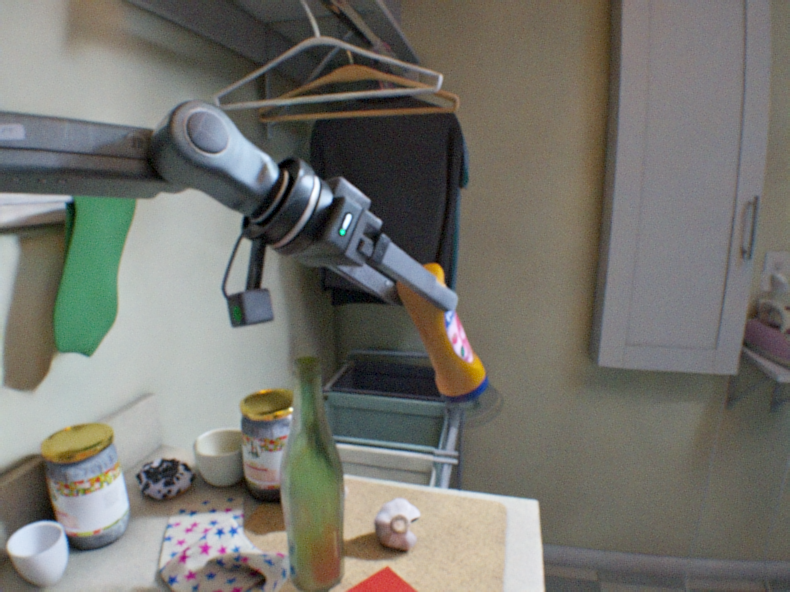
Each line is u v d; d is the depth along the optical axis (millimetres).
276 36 1101
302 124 1326
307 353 1447
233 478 665
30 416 563
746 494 1447
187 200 859
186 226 861
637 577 1576
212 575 497
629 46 1156
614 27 1228
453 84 1414
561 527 1638
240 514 615
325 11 982
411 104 1095
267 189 313
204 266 922
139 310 755
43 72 547
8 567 490
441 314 422
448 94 859
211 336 956
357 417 1340
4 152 238
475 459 1663
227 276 312
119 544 550
